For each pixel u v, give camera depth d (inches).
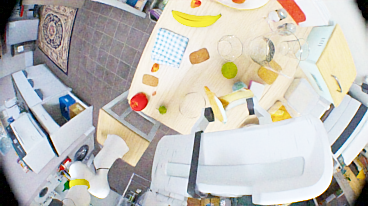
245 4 11.16
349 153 8.86
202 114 6.57
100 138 30.03
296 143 2.80
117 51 46.54
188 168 4.62
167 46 15.40
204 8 13.18
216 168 4.02
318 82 11.56
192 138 5.43
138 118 60.62
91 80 55.19
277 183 2.42
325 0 5.45
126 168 88.54
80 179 13.91
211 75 17.12
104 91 56.82
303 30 11.29
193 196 3.52
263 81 16.16
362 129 6.46
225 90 17.76
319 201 84.65
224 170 3.81
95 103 61.77
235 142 4.19
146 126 62.11
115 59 48.30
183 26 14.67
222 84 17.44
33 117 29.34
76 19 40.21
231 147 4.16
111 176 107.23
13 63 33.90
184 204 4.21
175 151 5.45
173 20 14.44
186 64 16.96
